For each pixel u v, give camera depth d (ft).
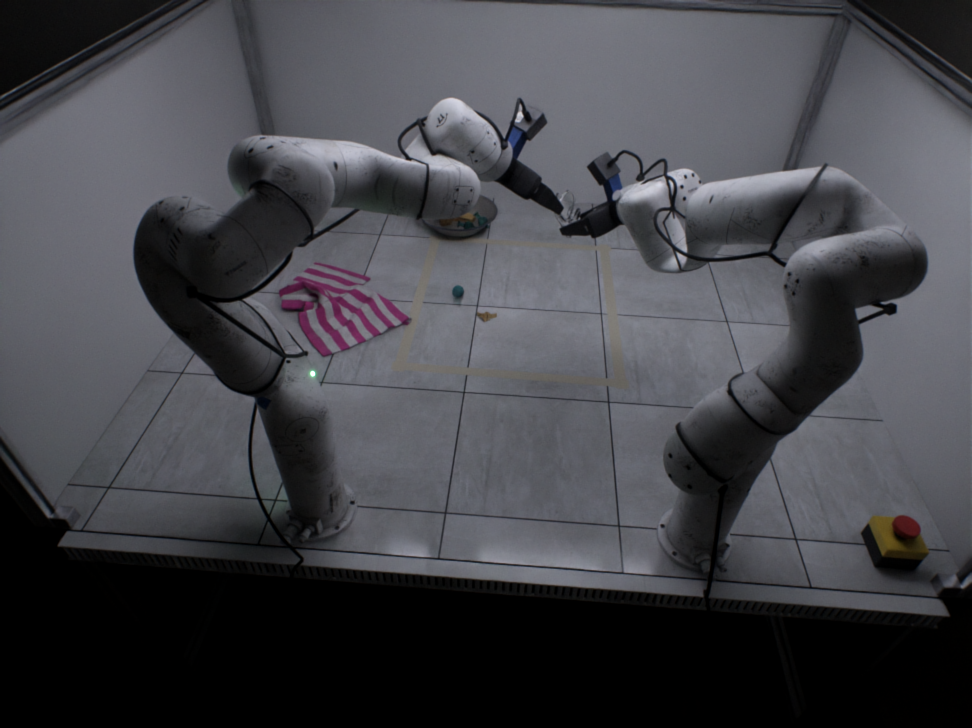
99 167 3.916
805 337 2.308
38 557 6.696
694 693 5.850
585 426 4.273
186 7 4.578
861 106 4.947
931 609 3.380
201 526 3.633
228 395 4.404
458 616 6.335
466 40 5.600
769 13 5.294
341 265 5.613
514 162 3.364
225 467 3.946
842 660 6.106
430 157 3.007
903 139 4.356
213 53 5.195
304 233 2.401
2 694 5.698
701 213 2.760
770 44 5.449
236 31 5.562
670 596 3.448
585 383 4.579
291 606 6.369
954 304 3.730
